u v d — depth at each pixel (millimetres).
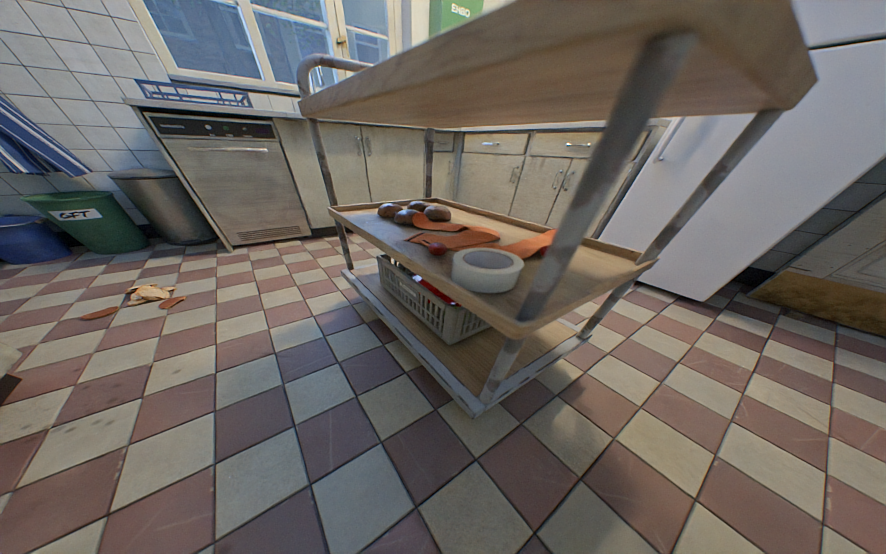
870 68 631
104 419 589
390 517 451
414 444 562
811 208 779
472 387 517
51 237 1299
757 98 251
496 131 1576
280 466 516
